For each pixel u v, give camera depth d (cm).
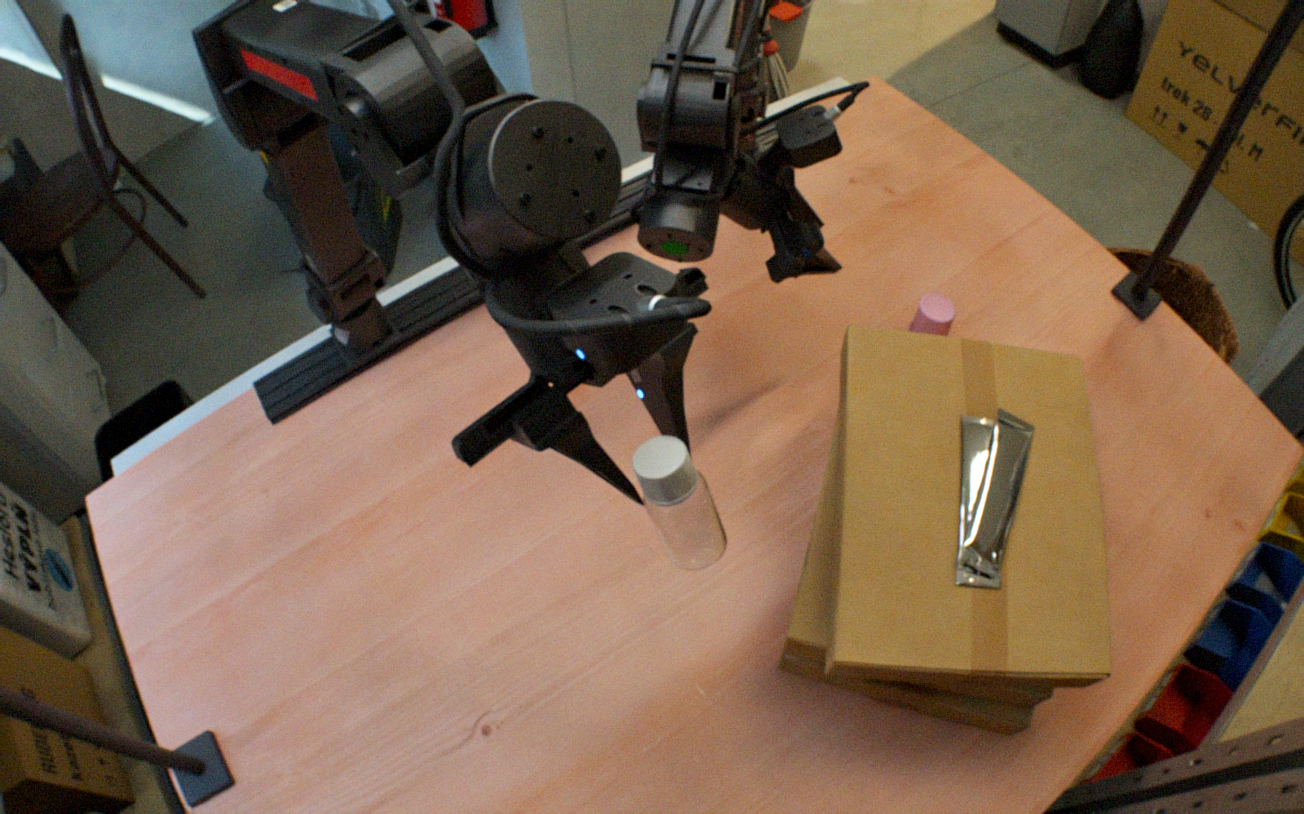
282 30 40.0
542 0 143.6
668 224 58.3
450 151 30.4
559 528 75.1
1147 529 71.9
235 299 196.0
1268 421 78.1
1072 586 54.9
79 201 157.6
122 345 190.0
